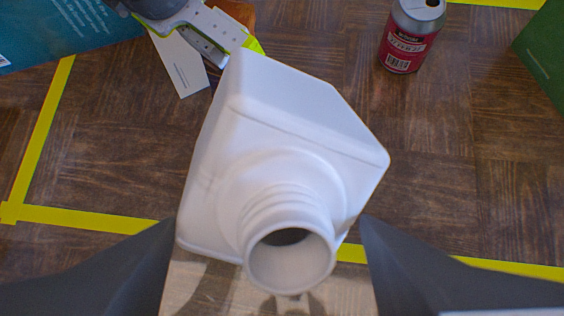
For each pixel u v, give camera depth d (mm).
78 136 536
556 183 490
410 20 453
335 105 158
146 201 500
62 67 577
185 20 303
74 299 78
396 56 511
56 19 516
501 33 573
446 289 81
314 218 103
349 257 466
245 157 118
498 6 590
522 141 511
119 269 92
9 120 549
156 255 109
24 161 525
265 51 575
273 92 132
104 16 536
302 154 116
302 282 110
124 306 84
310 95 155
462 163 503
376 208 486
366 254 126
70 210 499
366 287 454
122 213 495
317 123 120
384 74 554
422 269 91
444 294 80
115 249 104
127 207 498
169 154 522
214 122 127
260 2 608
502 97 535
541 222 473
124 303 84
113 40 582
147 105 549
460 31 576
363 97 542
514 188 489
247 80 131
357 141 123
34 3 483
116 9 276
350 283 456
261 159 114
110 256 99
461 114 528
